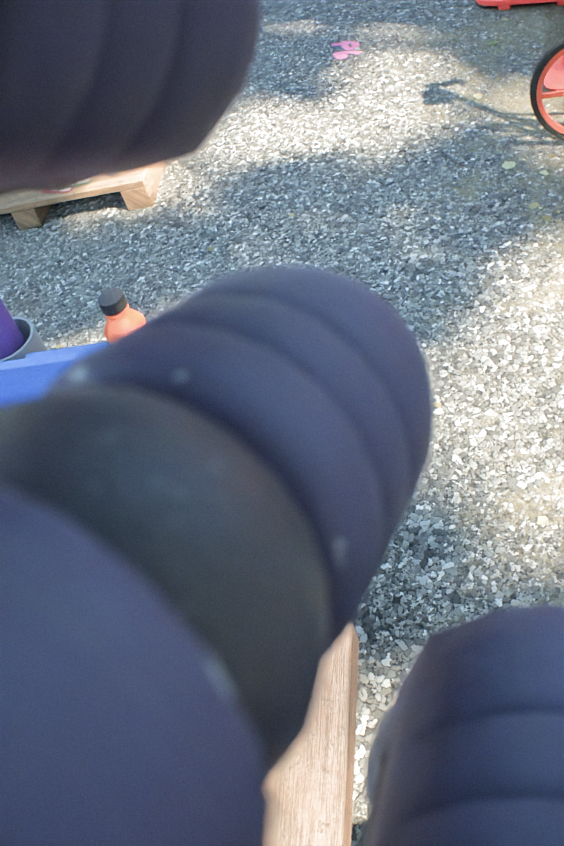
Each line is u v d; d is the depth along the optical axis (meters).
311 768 0.500
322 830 0.474
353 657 0.549
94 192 2.389
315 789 0.491
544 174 2.067
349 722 0.516
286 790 0.495
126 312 1.127
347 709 0.520
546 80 2.313
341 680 0.533
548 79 2.313
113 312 1.110
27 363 1.066
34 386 1.087
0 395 1.105
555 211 1.962
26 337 1.233
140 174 2.371
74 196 2.406
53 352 1.073
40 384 1.083
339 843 0.466
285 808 0.488
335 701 0.525
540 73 1.978
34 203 2.436
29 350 1.166
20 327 1.218
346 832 0.478
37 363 1.061
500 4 2.705
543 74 1.981
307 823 0.478
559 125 2.092
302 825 0.478
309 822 0.479
